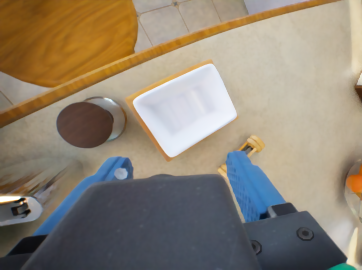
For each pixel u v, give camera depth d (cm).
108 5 37.2
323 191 53.0
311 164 47.3
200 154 30.3
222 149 32.5
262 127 36.5
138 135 24.3
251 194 7.4
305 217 5.3
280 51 35.4
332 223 60.5
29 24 30.4
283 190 43.3
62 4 32.7
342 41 45.9
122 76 21.8
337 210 60.5
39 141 17.9
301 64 39.2
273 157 39.6
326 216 57.1
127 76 22.1
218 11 108.6
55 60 33.9
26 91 66.2
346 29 46.1
